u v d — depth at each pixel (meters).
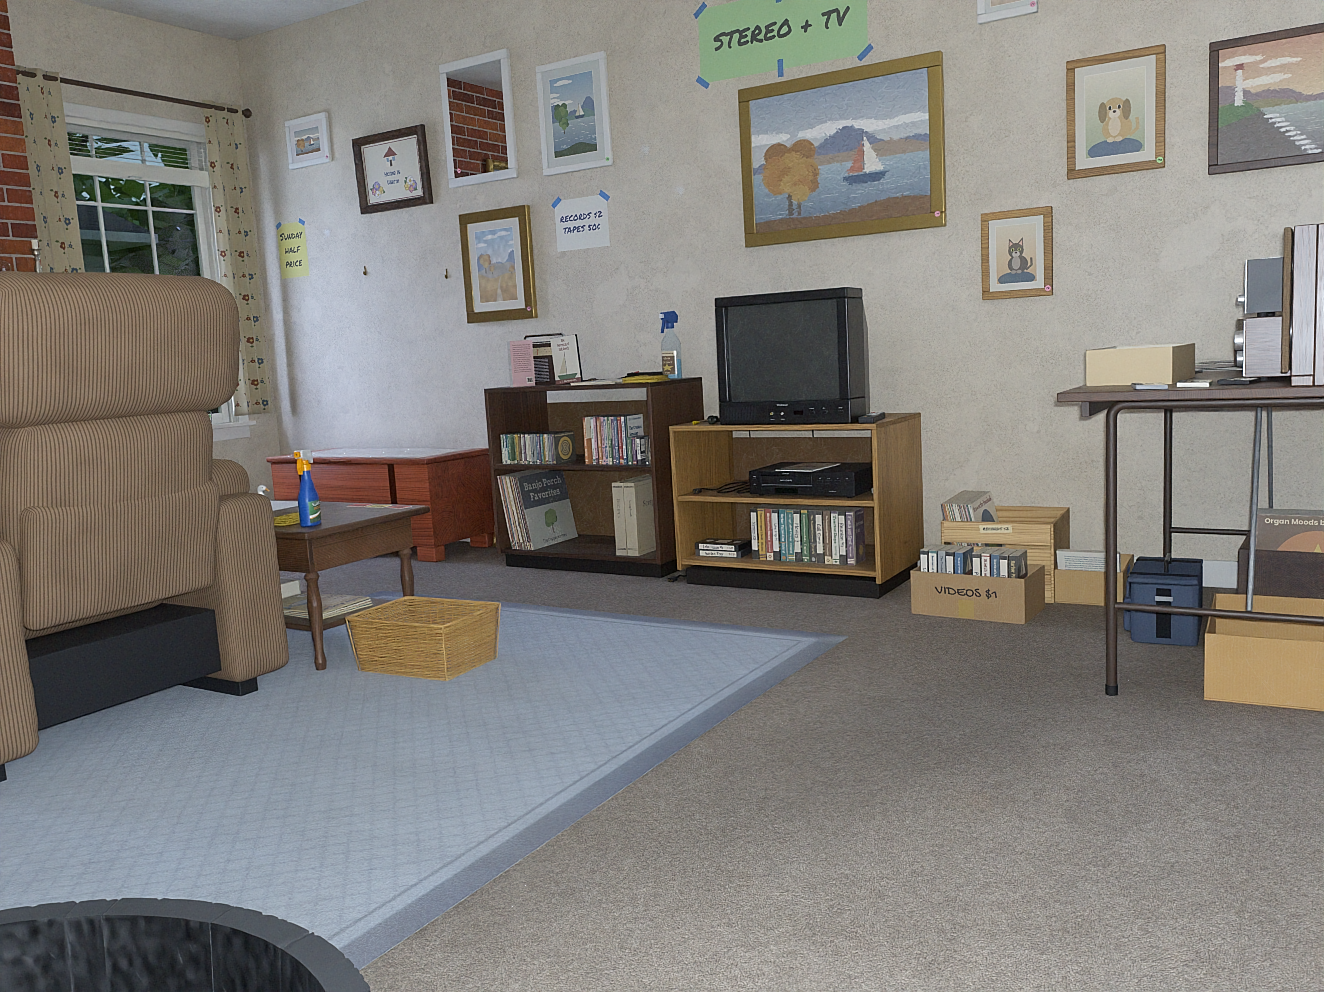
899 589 3.784
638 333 4.602
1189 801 2.003
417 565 4.736
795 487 3.781
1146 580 2.961
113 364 2.415
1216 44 3.326
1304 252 2.141
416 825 2.076
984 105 3.732
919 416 3.923
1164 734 2.331
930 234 3.894
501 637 3.423
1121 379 2.558
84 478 2.440
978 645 3.063
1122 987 1.456
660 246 4.484
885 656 3.010
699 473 4.132
